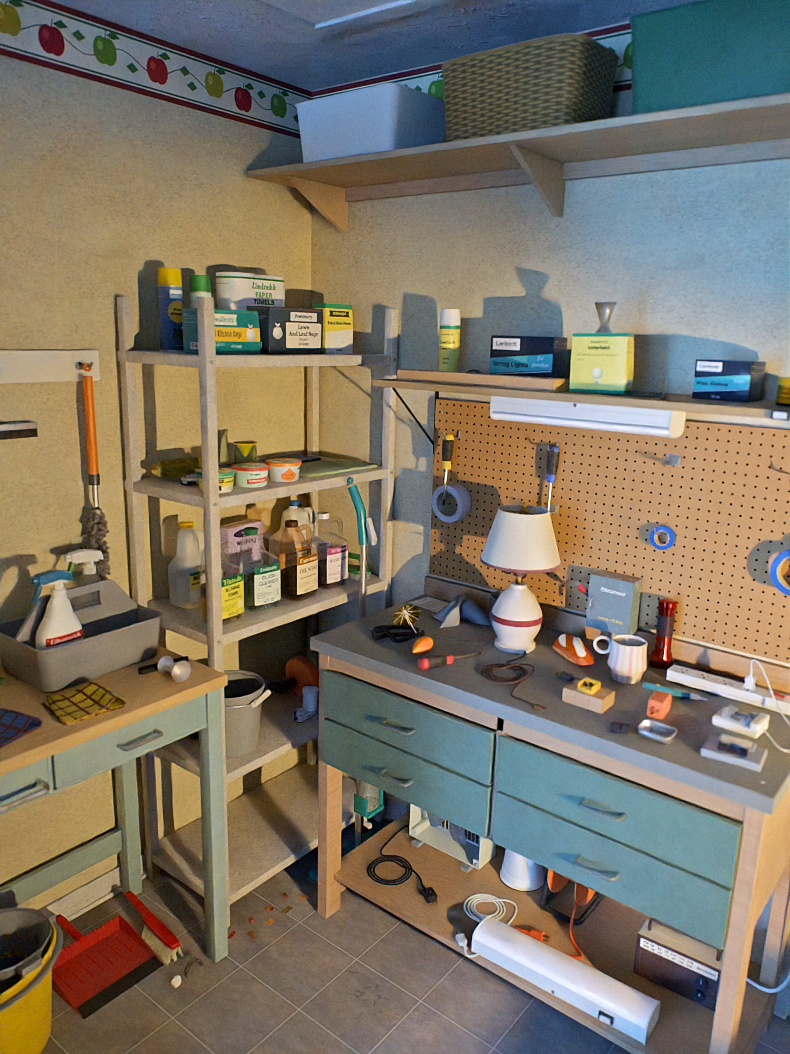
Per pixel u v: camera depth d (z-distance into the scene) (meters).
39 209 1.999
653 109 1.694
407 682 2.046
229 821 2.747
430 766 2.049
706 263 1.949
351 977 2.228
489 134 1.947
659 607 2.083
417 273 2.476
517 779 1.885
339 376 2.746
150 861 2.577
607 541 2.208
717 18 1.582
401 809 2.899
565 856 1.838
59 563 2.204
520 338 2.153
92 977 2.197
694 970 1.988
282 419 2.757
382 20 1.969
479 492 2.442
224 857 2.216
